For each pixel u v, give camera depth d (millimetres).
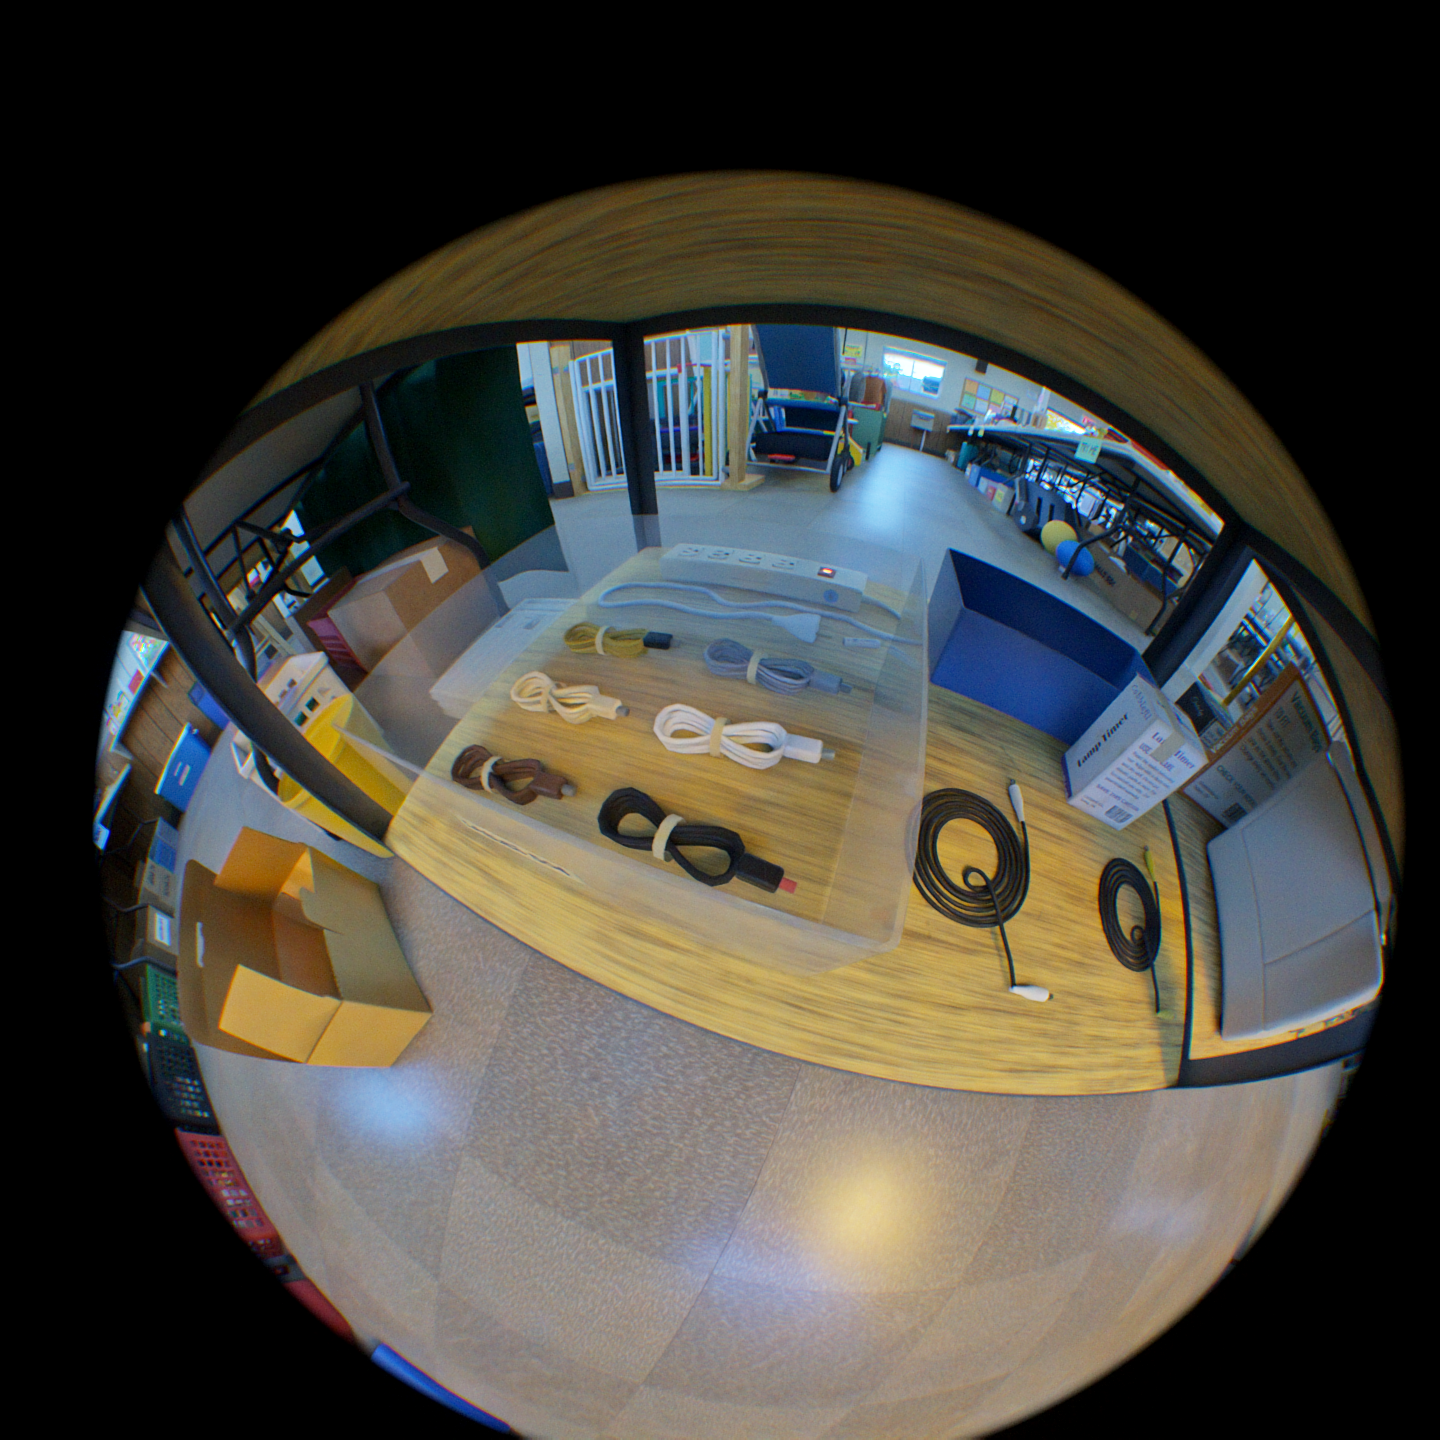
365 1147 182
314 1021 146
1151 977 204
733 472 1066
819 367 728
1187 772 178
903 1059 196
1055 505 1297
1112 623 907
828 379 791
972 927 237
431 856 249
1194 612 207
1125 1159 190
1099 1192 175
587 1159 251
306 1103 172
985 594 383
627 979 218
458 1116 248
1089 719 288
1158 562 991
